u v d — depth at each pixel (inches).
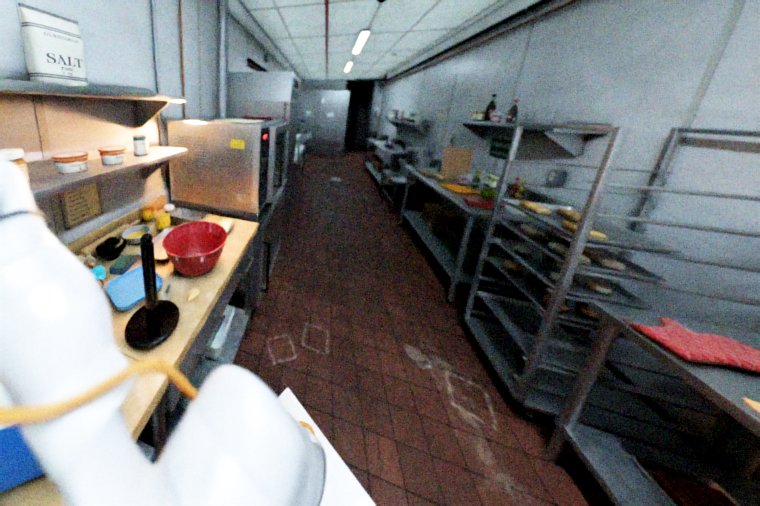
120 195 51.23
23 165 27.71
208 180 61.24
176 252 41.15
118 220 49.06
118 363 6.53
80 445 5.08
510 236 84.20
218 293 35.54
